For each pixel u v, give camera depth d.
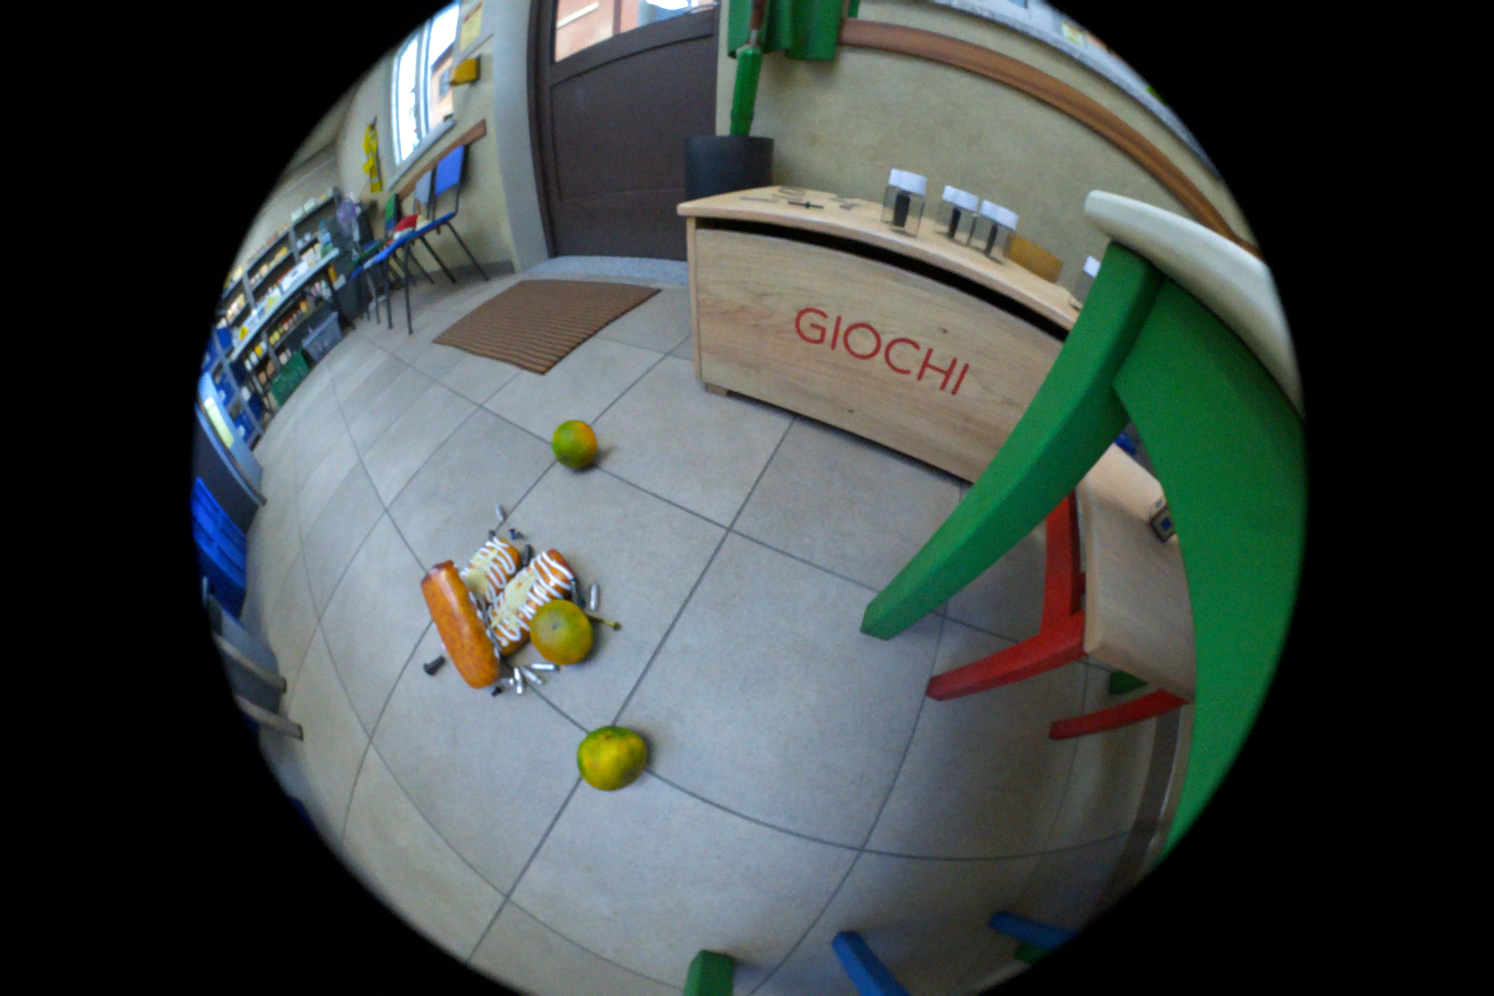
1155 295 0.058
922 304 0.378
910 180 0.283
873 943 0.125
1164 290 0.051
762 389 0.607
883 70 0.345
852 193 0.634
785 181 0.672
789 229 0.679
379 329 1.141
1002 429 0.438
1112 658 0.127
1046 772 0.252
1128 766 0.192
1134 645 0.123
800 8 0.241
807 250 0.393
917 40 0.235
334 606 0.313
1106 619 0.140
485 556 0.399
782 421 0.639
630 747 0.269
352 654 0.277
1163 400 0.060
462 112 0.546
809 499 0.537
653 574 0.452
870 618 0.383
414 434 0.600
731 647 0.399
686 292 0.990
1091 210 0.071
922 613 0.313
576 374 0.718
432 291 1.367
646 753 0.286
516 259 1.207
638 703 0.348
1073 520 0.238
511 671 0.347
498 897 0.118
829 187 0.644
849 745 0.325
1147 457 0.525
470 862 0.144
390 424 0.624
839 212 0.400
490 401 0.665
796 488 0.549
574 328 0.844
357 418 0.648
